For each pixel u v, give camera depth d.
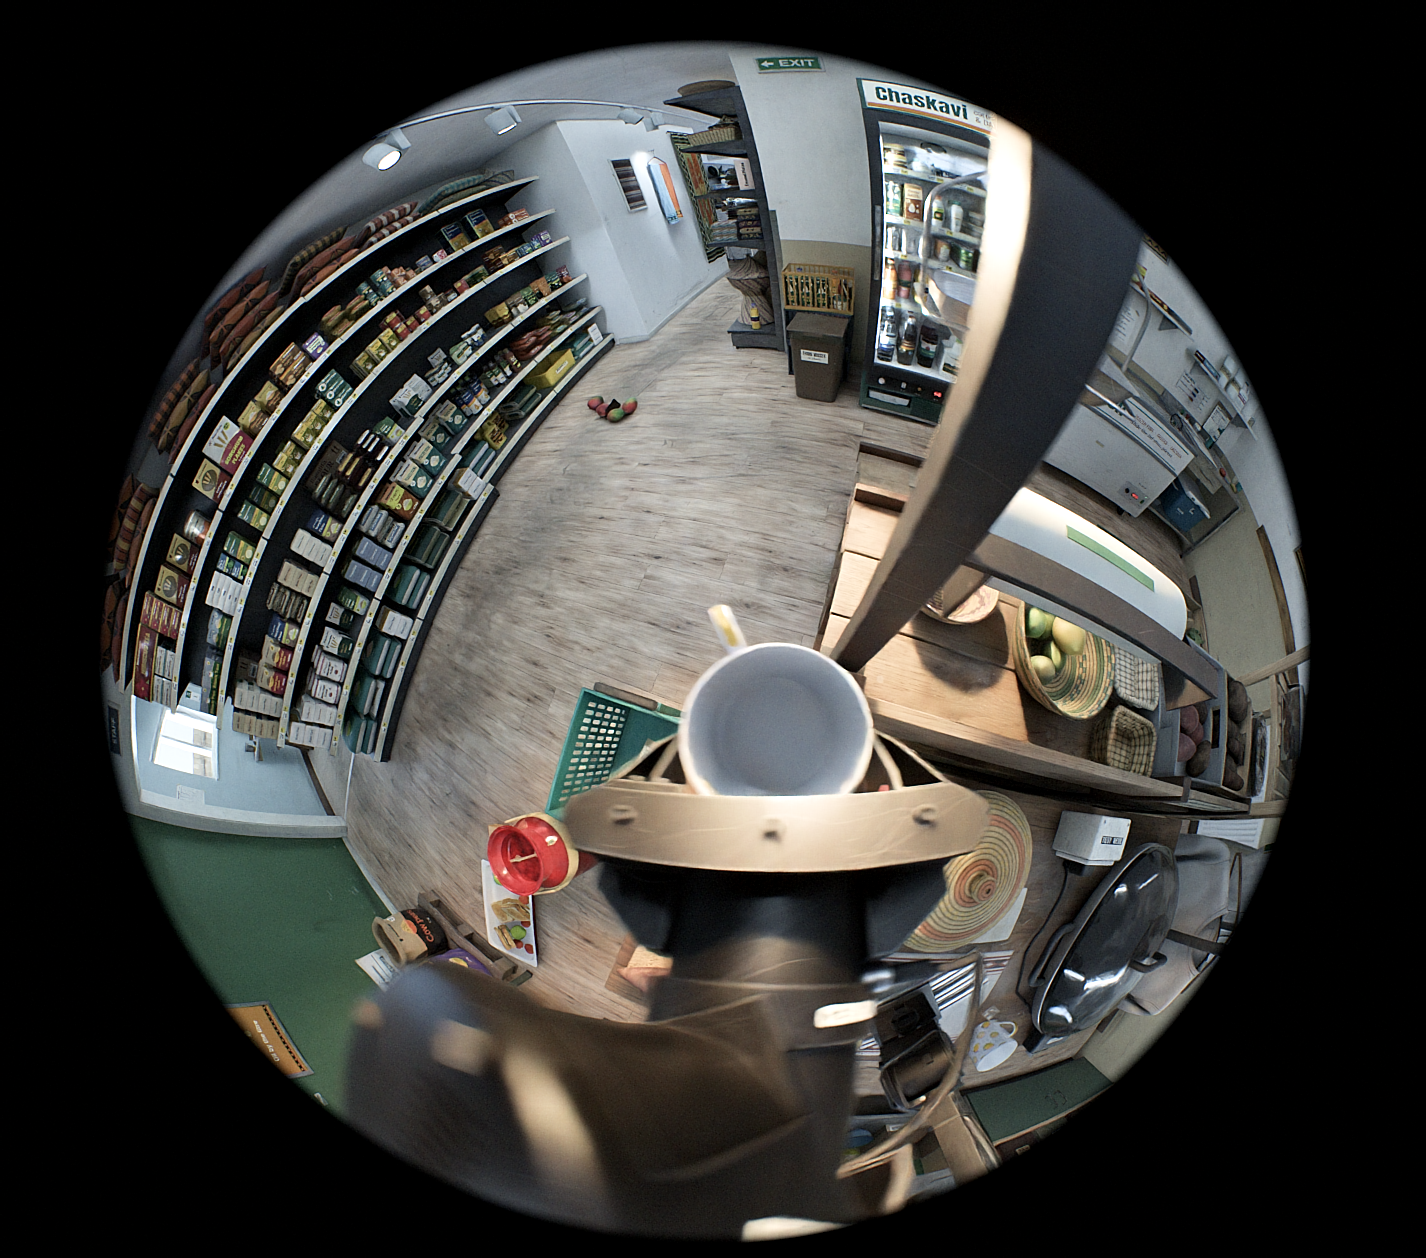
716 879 0.079
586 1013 0.950
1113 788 0.254
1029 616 0.373
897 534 0.162
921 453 1.456
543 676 1.504
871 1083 0.538
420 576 1.636
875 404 1.531
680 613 1.451
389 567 1.388
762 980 0.051
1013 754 0.273
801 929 0.061
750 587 1.422
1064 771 0.264
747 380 1.874
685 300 2.512
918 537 0.131
